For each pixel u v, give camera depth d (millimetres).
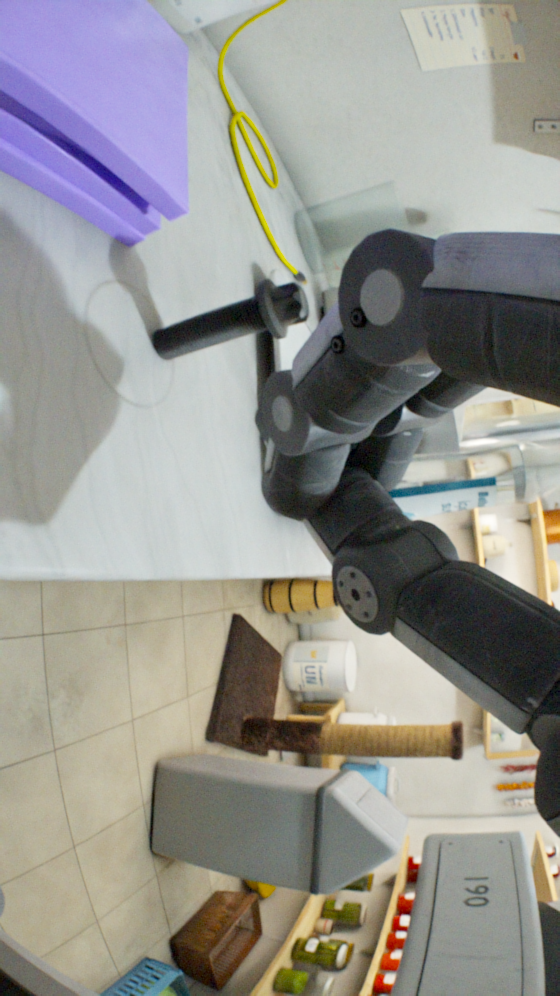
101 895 866
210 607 1779
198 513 196
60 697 977
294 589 2238
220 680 1745
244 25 213
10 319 102
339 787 1073
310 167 488
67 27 58
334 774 1252
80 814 921
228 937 1250
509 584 87
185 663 1548
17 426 106
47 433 116
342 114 390
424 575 104
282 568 290
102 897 866
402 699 2477
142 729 1252
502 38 215
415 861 1570
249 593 2156
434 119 382
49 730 915
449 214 570
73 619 1075
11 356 103
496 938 123
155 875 1104
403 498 449
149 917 997
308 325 380
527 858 188
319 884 907
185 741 1455
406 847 1618
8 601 886
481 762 2210
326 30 254
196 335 166
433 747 1465
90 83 78
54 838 811
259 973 1025
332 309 74
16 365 105
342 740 1611
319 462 101
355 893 1584
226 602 1917
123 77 93
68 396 125
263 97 361
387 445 116
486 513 2448
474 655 79
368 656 2605
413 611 93
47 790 850
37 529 110
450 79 308
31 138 83
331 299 519
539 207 515
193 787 1178
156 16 106
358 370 72
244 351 270
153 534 162
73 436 127
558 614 76
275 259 369
